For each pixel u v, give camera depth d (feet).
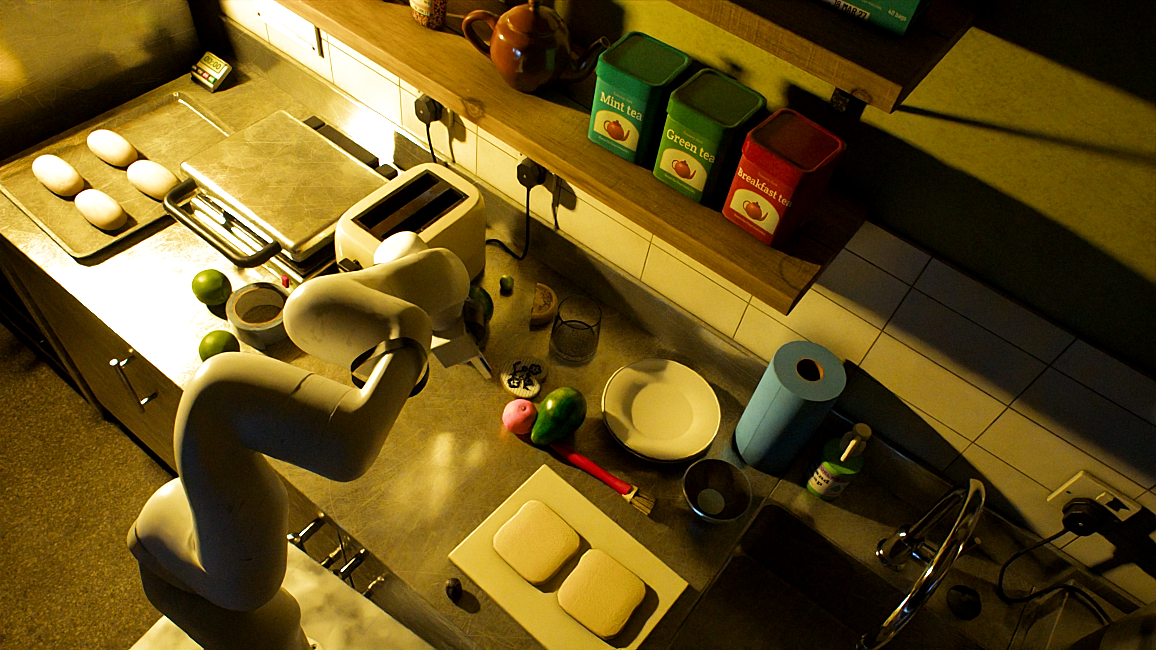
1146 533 3.714
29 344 7.839
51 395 7.542
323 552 4.864
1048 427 3.694
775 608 4.739
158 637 3.677
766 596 4.777
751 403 4.349
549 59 3.587
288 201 4.698
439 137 5.221
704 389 4.714
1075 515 3.727
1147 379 3.265
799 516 4.396
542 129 3.630
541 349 4.862
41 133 5.533
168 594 2.840
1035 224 3.199
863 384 4.240
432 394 4.577
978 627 4.137
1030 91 2.917
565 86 3.843
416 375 2.609
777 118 3.210
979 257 3.433
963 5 2.753
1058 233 3.164
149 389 5.320
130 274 4.823
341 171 4.901
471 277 5.025
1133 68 2.680
